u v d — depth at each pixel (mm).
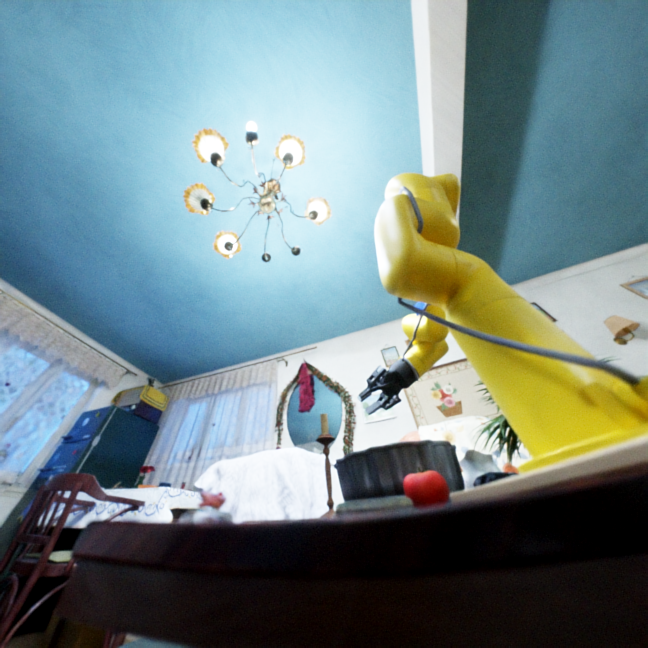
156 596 91
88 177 1385
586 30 987
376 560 75
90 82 1068
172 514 1148
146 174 1407
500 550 65
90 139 1243
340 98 1197
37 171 1329
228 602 82
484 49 1050
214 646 73
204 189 1063
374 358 2309
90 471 1733
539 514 67
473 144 1364
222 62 1064
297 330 2566
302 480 872
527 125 1285
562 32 996
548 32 998
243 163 1410
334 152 1392
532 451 163
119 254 1800
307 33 1006
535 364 171
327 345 2691
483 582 63
